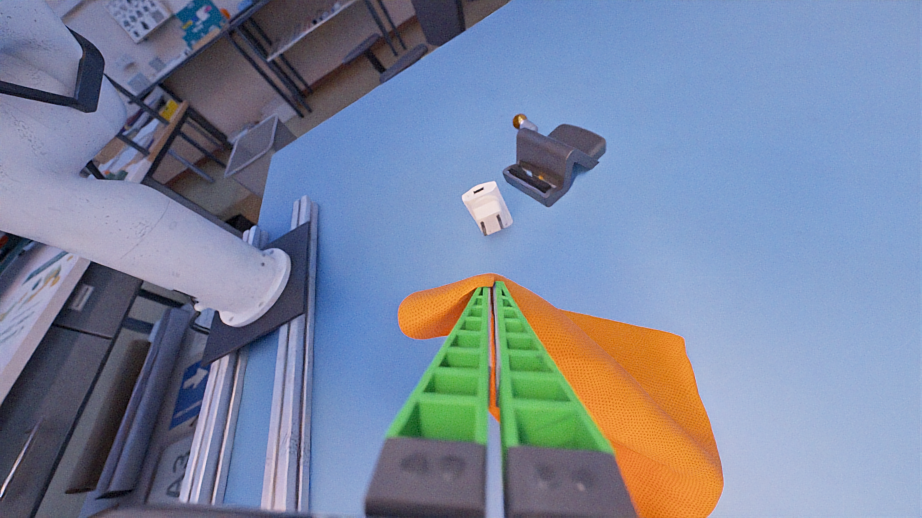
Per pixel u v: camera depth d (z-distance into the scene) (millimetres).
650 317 273
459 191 457
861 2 349
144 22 2899
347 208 554
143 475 1321
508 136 476
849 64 317
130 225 319
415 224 459
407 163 550
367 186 564
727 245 277
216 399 394
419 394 76
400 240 454
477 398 75
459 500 52
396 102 693
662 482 211
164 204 349
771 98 333
